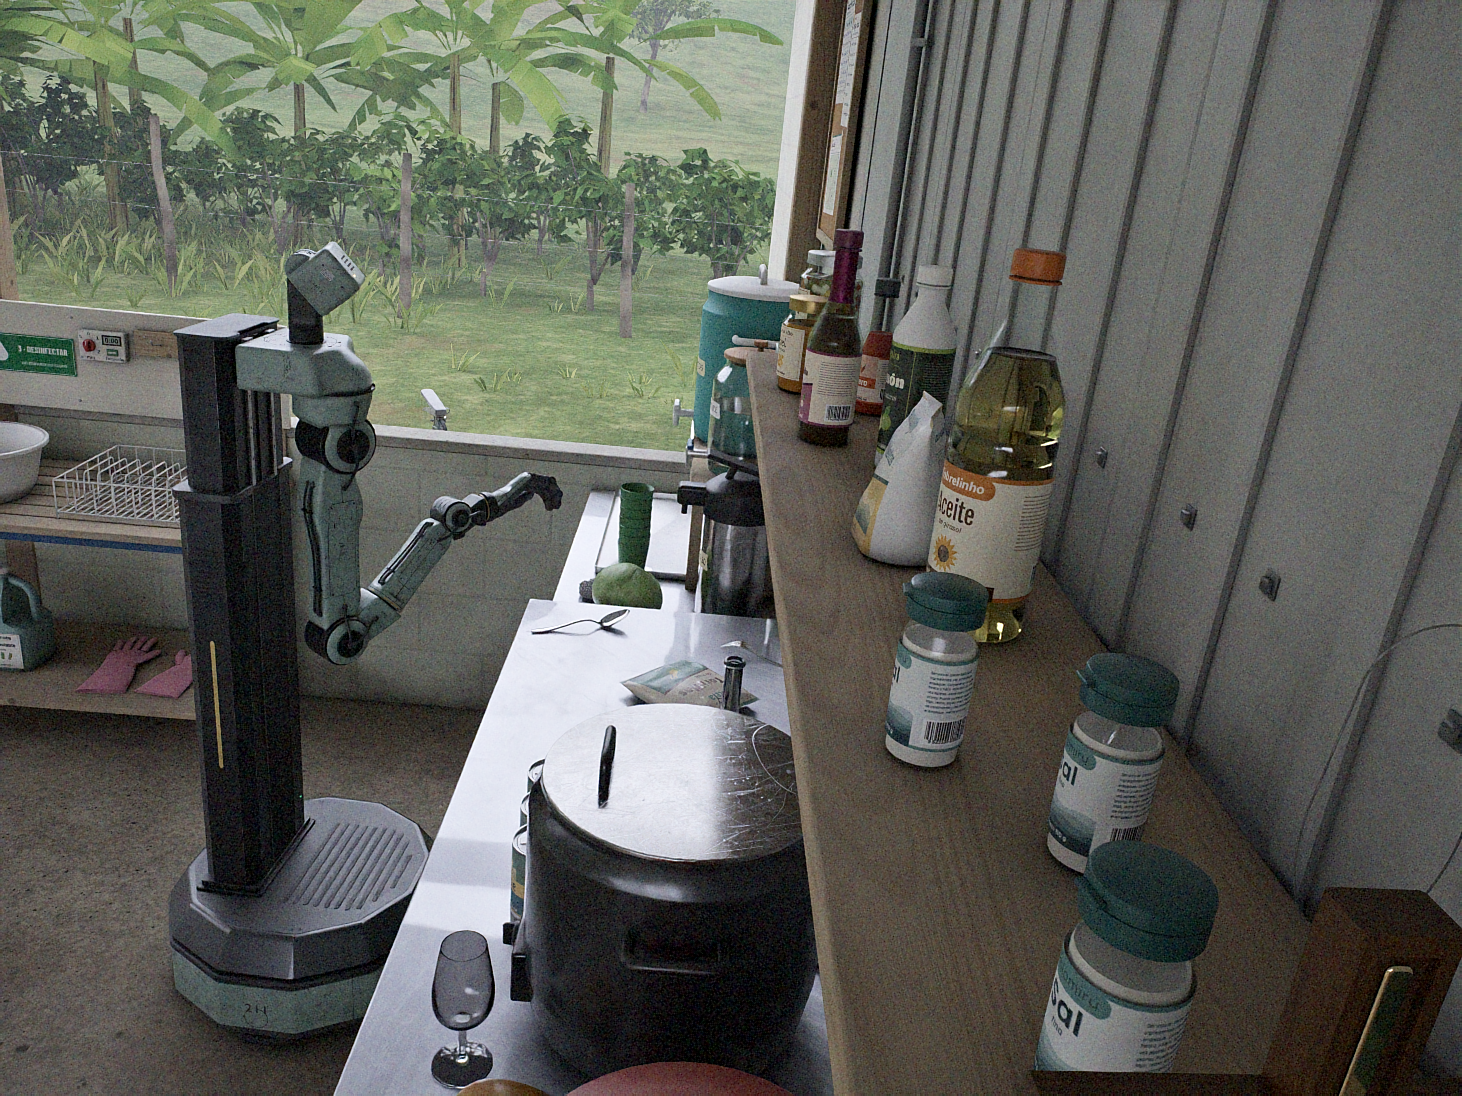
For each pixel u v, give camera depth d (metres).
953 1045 0.437
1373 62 0.563
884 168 2.155
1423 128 0.521
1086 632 0.835
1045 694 0.732
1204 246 0.723
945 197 1.560
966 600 0.592
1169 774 0.650
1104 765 0.524
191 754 3.253
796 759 0.651
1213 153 0.722
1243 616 0.647
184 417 2.014
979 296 1.329
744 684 2.046
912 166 1.844
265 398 2.127
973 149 1.415
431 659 3.583
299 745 2.469
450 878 1.458
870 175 2.339
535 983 1.169
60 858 2.775
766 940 1.088
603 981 1.090
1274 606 0.615
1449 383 0.477
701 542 2.425
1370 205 0.558
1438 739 0.475
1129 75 0.903
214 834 2.294
